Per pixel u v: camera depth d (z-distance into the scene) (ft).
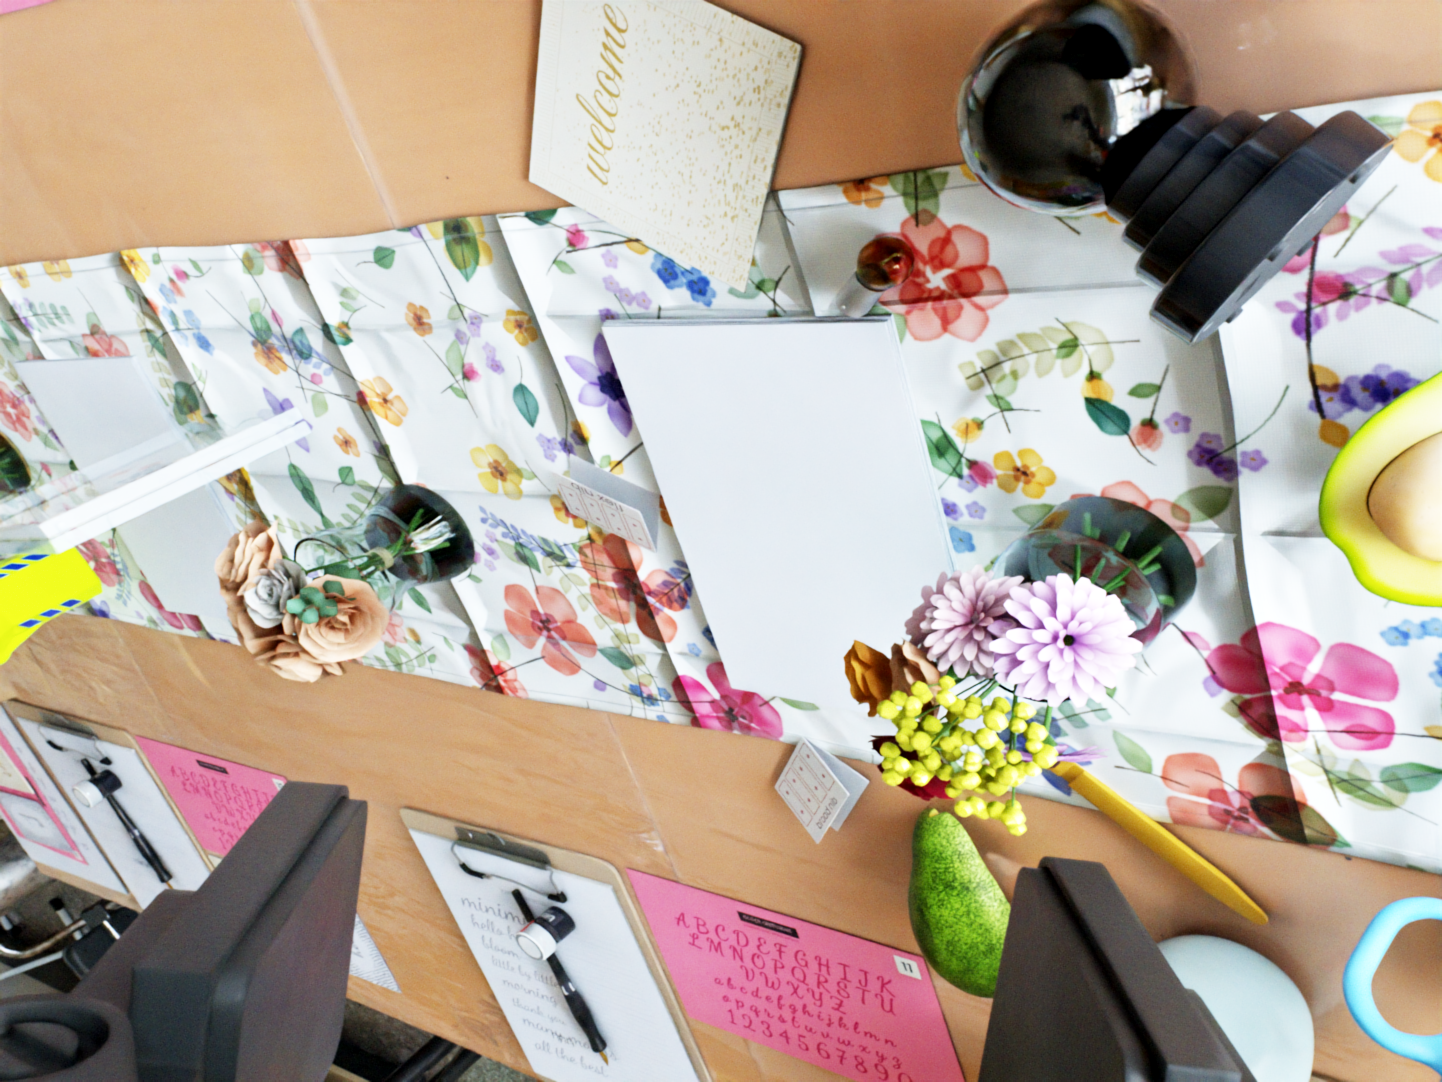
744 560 2.582
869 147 1.990
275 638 2.856
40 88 3.079
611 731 3.206
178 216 3.054
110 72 2.908
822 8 1.919
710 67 2.058
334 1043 0.481
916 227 2.008
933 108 1.904
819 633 2.574
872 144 1.985
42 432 4.004
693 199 2.206
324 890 0.424
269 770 4.445
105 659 4.695
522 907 3.867
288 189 2.790
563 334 2.558
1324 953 2.336
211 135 2.834
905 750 1.832
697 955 3.528
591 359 2.552
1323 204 1.479
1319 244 1.712
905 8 1.852
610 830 3.452
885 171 1.996
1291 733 2.124
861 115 1.971
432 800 3.918
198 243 3.068
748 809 3.062
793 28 1.960
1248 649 2.084
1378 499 1.681
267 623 2.851
